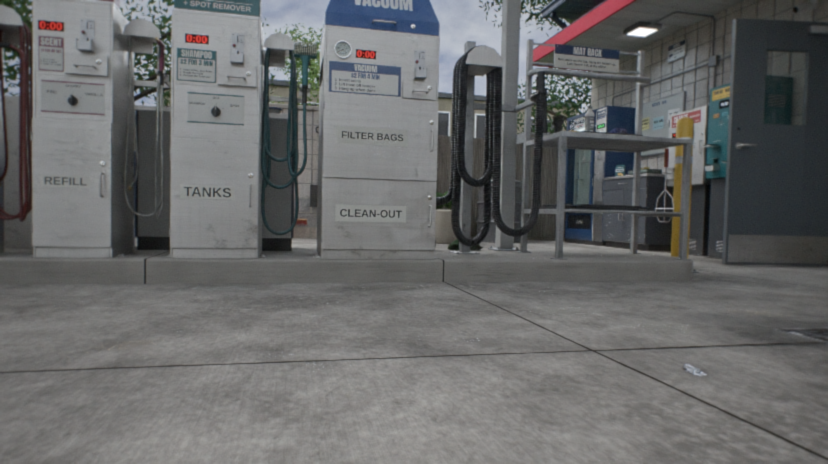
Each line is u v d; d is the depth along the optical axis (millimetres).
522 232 3229
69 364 1246
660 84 6709
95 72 2539
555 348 1508
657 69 6748
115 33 2603
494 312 2049
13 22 2599
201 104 2666
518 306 2200
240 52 2695
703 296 2623
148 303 2063
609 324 1876
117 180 2667
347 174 2828
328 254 2838
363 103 2831
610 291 2719
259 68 2722
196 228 2672
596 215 7240
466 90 3206
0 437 847
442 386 1151
